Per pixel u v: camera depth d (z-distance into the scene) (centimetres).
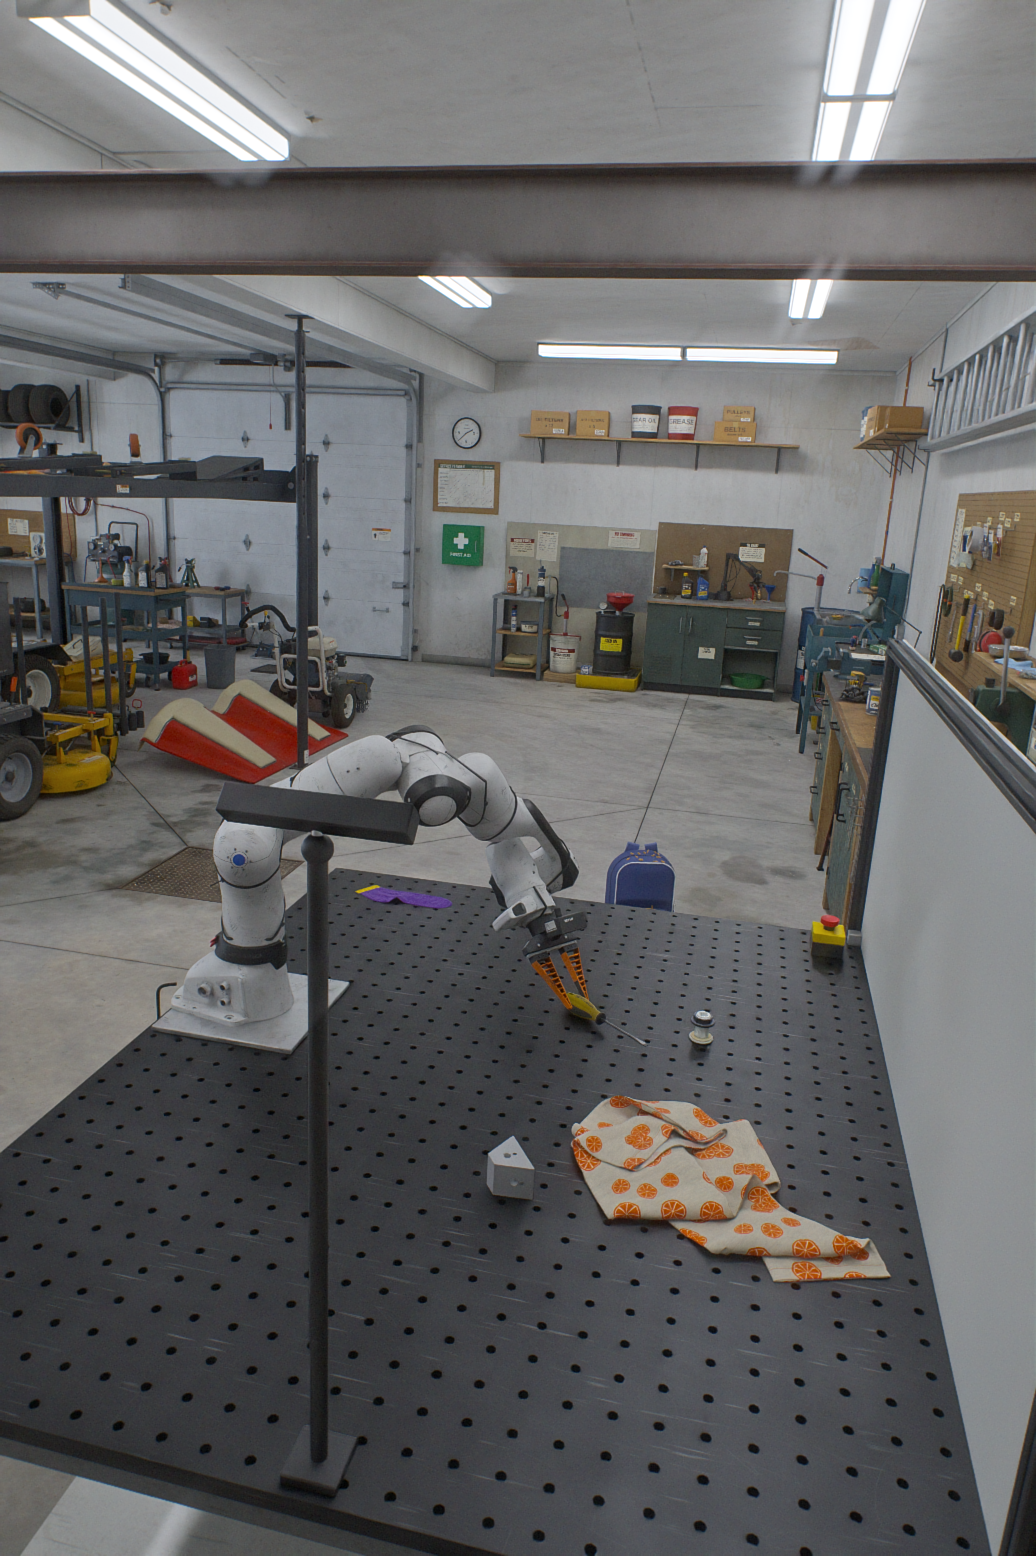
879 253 275.8
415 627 1106.2
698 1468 106.6
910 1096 161.3
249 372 1076.9
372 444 1062.0
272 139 369.2
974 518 515.1
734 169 274.8
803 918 473.7
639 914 247.2
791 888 510.0
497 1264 133.2
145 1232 135.7
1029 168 262.1
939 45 281.3
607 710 910.0
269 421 1079.8
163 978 386.9
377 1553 102.0
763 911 479.5
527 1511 101.2
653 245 287.4
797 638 1022.3
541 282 626.5
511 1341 121.3
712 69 304.5
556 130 362.4
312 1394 101.6
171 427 1105.1
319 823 84.7
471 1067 178.2
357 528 1087.4
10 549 1134.3
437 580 1088.0
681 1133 156.4
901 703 214.0
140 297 754.0
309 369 1062.4
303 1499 101.2
